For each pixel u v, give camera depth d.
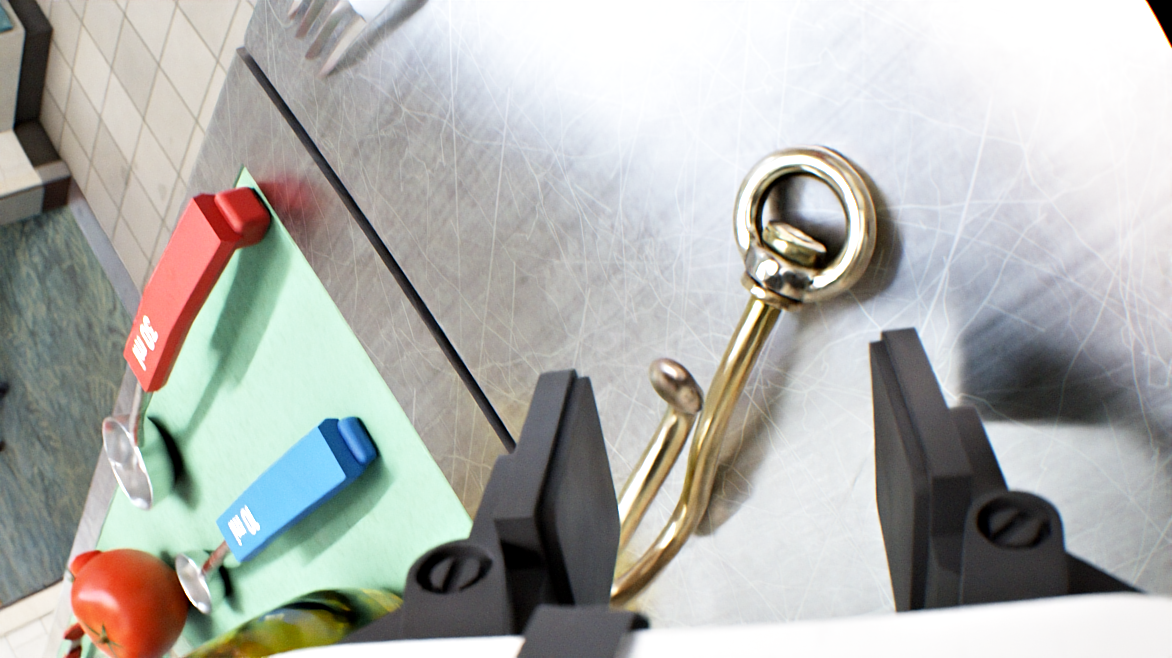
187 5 1.897
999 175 0.108
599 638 0.068
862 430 0.149
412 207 0.227
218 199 0.277
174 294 0.299
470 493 0.256
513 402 0.226
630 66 0.158
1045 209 0.104
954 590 0.084
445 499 0.267
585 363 0.201
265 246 0.291
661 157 0.162
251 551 0.340
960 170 0.114
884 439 0.111
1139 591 0.068
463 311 0.228
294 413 0.320
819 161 0.131
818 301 0.147
